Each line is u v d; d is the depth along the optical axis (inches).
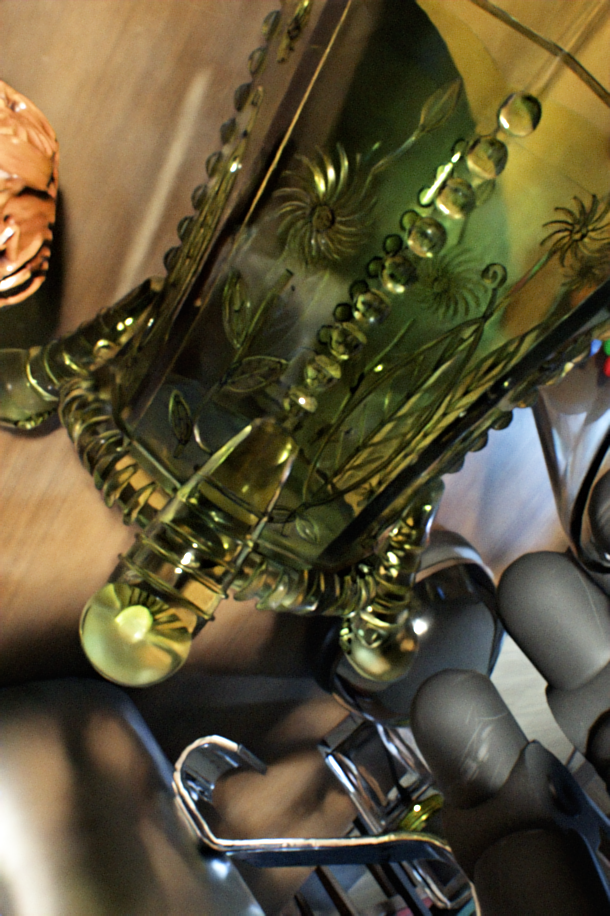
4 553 8.04
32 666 9.27
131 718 9.84
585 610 4.42
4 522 7.81
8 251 4.79
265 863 8.93
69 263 6.60
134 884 7.61
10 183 4.56
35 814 7.96
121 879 7.61
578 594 4.47
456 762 4.49
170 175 6.63
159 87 6.15
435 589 11.55
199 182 6.81
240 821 15.10
